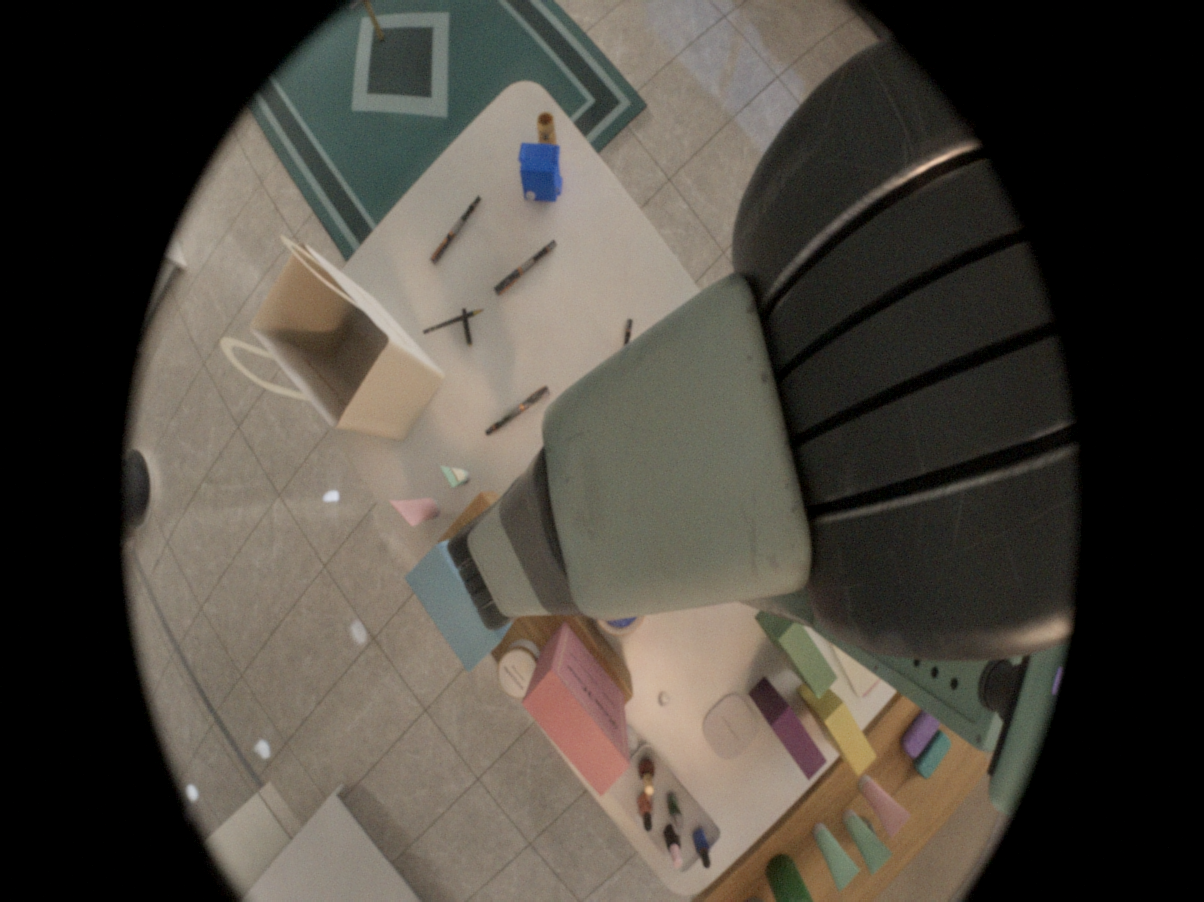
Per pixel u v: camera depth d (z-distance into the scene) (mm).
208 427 1559
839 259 71
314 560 1577
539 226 788
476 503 721
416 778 1610
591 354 798
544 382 800
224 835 1292
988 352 56
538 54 1485
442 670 1590
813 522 91
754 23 1475
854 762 704
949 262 58
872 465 72
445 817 1616
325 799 1619
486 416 804
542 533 157
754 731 819
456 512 812
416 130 1501
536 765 1603
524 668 680
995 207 52
